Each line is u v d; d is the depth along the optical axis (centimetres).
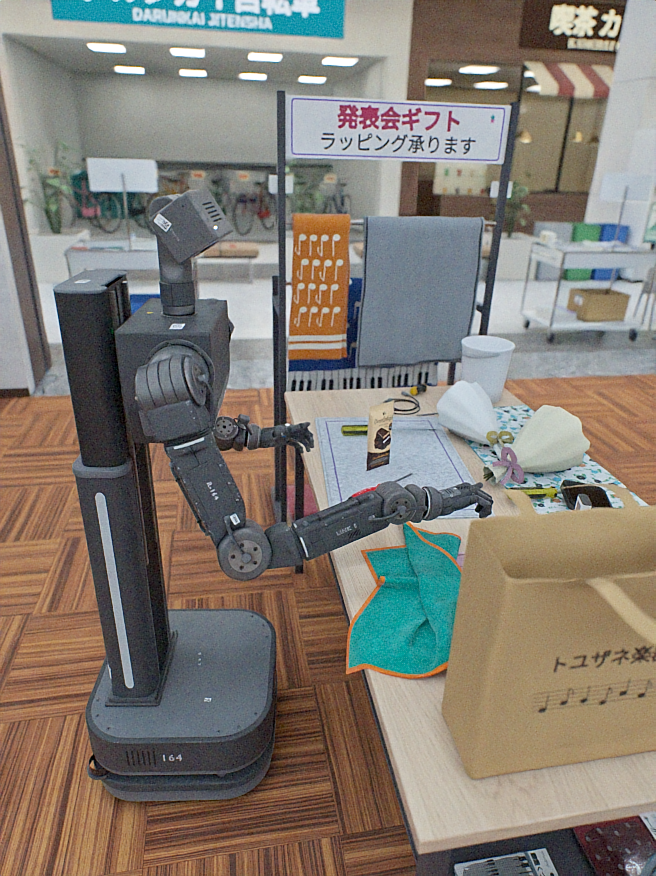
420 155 196.3
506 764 79.0
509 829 74.4
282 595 219.5
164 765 139.3
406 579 111.9
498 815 75.3
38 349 405.7
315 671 187.9
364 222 200.8
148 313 116.2
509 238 798.8
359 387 253.0
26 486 283.5
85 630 200.8
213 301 126.9
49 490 280.9
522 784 79.1
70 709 172.6
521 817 75.1
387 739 85.4
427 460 161.1
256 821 145.4
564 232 771.8
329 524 108.5
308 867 136.5
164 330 105.8
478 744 76.3
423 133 193.7
